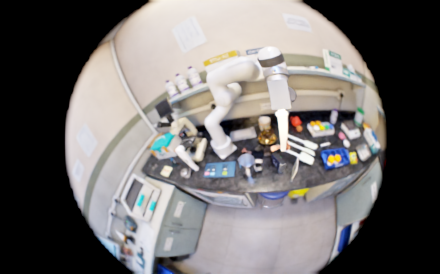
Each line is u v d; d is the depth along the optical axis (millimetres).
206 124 534
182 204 788
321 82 414
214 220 1041
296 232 584
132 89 742
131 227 365
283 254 426
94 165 317
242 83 627
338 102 434
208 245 767
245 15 228
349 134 329
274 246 564
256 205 1045
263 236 716
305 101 581
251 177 501
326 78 367
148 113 995
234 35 373
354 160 224
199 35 383
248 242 710
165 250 374
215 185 533
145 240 337
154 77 649
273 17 187
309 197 706
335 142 397
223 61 412
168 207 632
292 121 640
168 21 232
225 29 342
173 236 542
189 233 731
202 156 710
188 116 939
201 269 443
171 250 425
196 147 767
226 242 771
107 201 345
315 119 609
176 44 429
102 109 420
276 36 310
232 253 633
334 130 454
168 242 458
